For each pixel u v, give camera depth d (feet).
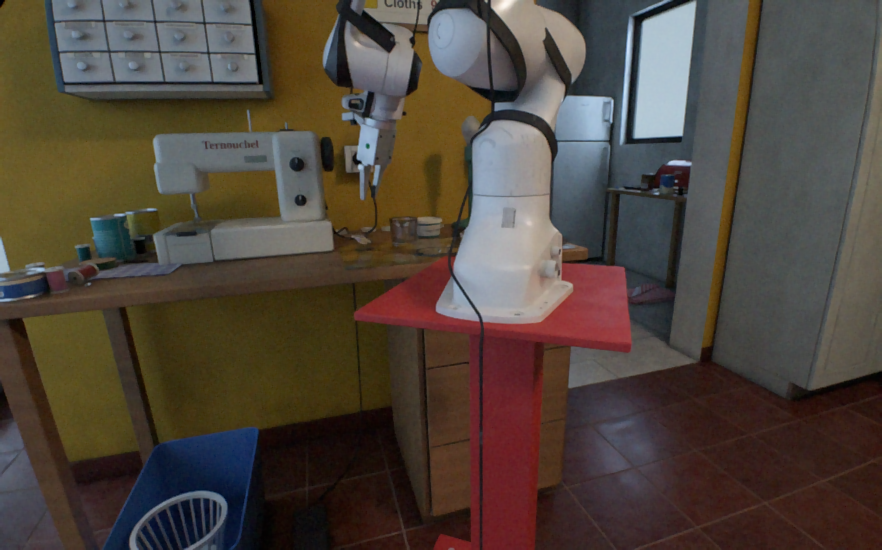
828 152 4.990
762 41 5.573
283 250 3.423
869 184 4.822
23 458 4.854
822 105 4.988
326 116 4.355
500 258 1.784
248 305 4.602
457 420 3.597
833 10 4.722
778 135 5.529
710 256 6.512
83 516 2.977
